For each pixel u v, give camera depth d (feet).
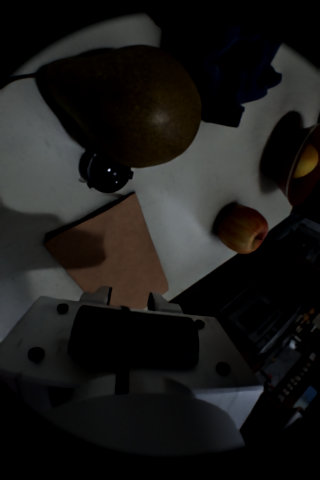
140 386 0.189
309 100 1.034
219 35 0.395
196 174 0.807
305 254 8.138
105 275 0.754
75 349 0.245
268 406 5.509
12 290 0.582
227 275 7.628
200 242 1.084
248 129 0.853
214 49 0.435
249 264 7.729
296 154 0.886
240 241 0.966
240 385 0.252
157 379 0.204
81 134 0.491
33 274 0.602
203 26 0.397
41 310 0.314
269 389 5.901
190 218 0.927
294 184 1.213
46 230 0.562
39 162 0.465
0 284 0.548
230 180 0.962
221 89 0.591
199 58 0.448
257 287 7.218
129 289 0.873
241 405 0.253
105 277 0.759
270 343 5.510
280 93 0.855
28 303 0.640
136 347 0.264
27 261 0.570
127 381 0.188
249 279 7.200
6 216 0.476
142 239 0.794
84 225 0.603
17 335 0.246
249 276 7.300
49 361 0.223
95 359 0.248
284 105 0.918
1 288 0.556
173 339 0.283
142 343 0.269
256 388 0.253
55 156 0.481
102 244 0.678
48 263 0.617
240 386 0.251
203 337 0.350
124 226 0.698
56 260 0.629
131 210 0.687
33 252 0.569
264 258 7.882
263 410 5.445
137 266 0.842
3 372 0.185
